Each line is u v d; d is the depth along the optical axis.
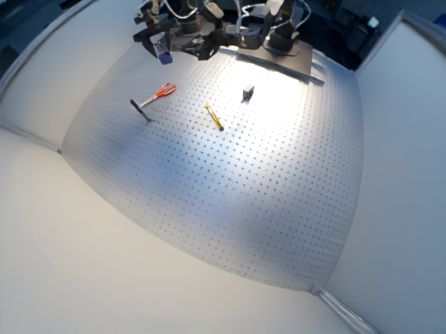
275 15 0.226
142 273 0.230
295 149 0.488
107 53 0.583
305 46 0.587
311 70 0.580
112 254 0.229
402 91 0.214
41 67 0.207
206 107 0.537
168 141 0.515
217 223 0.445
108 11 0.341
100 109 0.585
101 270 0.165
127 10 0.449
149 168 0.495
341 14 1.748
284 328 0.171
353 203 0.430
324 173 0.463
